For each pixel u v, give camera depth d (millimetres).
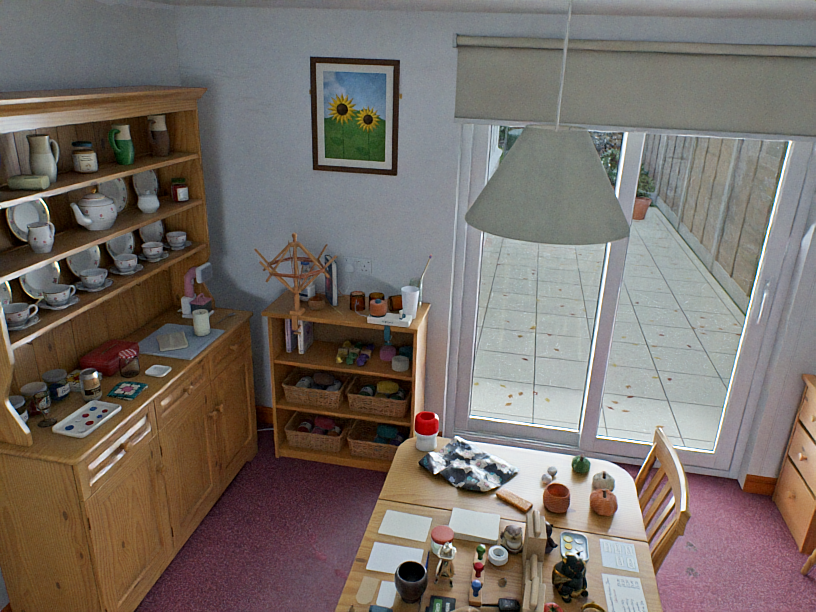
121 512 2236
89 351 2570
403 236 3139
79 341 2505
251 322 3494
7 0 2051
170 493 2553
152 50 2835
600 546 1824
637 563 1766
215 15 2935
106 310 2650
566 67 2700
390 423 3168
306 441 3340
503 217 1158
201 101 3097
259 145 3119
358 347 3255
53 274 2299
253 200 3230
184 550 2728
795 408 3054
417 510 1942
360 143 3004
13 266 1933
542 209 1128
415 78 2858
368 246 3195
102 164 2465
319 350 3293
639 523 1922
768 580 2684
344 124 2987
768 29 2522
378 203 3103
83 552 2114
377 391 3288
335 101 2957
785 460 3094
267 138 3098
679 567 2737
